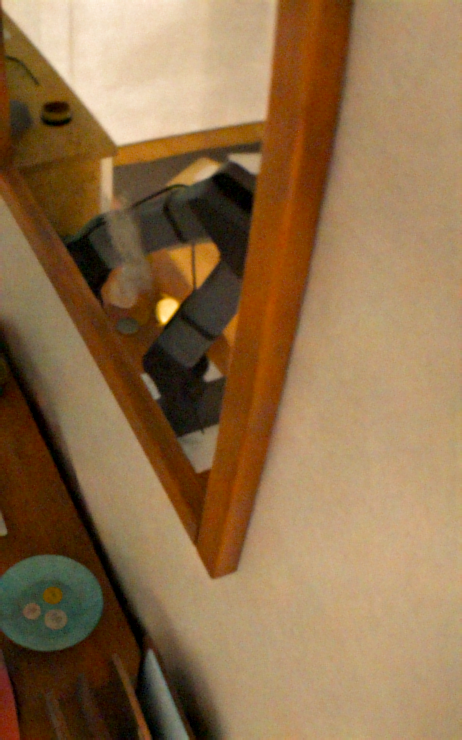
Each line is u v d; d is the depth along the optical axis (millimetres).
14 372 1529
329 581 646
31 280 1225
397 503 525
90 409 1142
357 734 665
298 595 706
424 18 342
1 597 1205
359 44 400
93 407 1126
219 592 884
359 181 453
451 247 399
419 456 487
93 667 1170
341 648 655
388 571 558
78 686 1099
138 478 1034
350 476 572
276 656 786
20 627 1195
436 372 447
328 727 715
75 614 1201
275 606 758
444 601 502
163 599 1081
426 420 470
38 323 1263
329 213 495
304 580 687
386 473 528
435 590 509
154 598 1118
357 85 419
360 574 596
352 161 452
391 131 408
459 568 478
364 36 393
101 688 1141
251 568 786
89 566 1249
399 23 361
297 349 589
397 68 380
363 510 568
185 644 1046
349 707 667
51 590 1219
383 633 586
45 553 1264
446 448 459
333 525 615
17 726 1107
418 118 383
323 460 602
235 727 952
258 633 813
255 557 770
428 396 461
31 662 1179
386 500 537
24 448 1362
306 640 714
